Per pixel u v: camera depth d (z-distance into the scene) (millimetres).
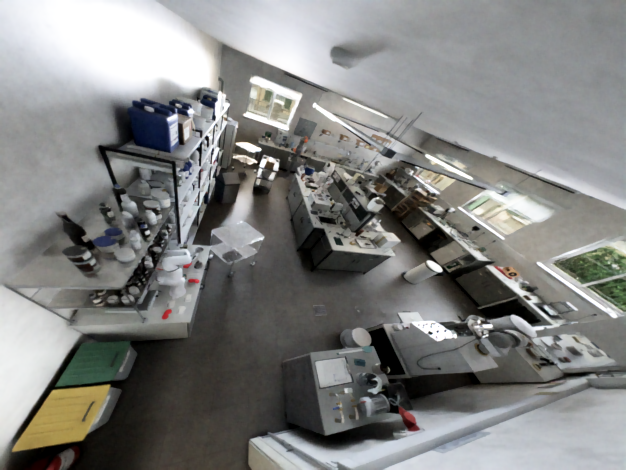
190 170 2174
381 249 3459
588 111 398
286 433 1819
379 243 3466
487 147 2372
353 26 464
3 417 1038
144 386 1798
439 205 6385
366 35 485
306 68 1977
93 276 1010
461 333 2109
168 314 1586
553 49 265
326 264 3462
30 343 1108
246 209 4481
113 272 1057
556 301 3861
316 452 1306
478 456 984
